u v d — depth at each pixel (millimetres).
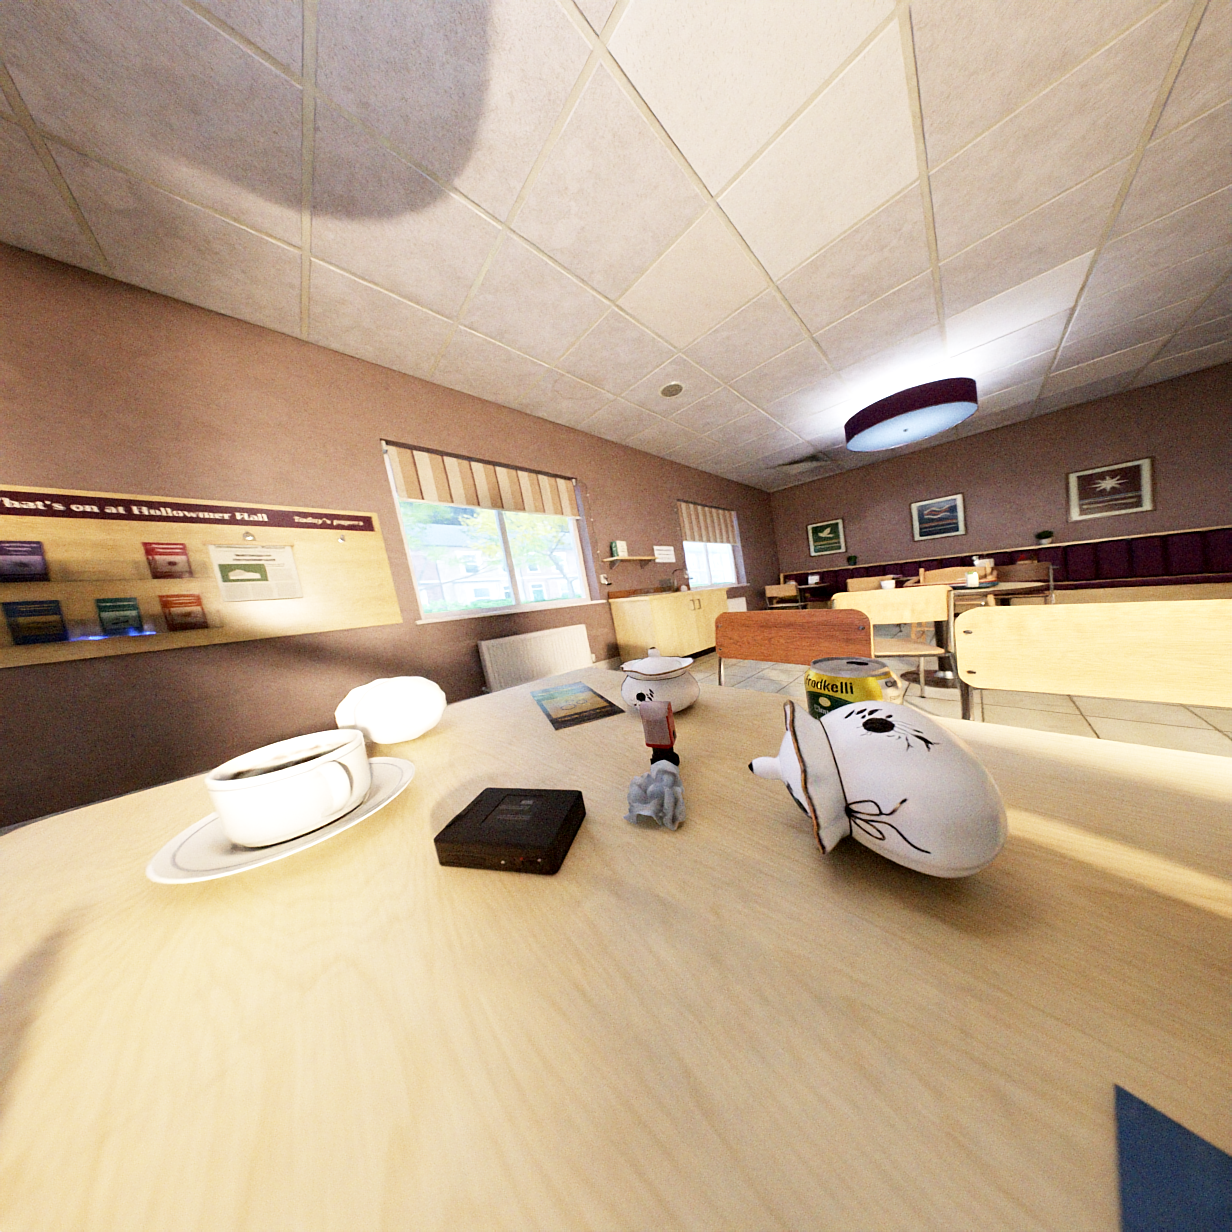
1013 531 4163
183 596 1489
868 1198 88
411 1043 129
